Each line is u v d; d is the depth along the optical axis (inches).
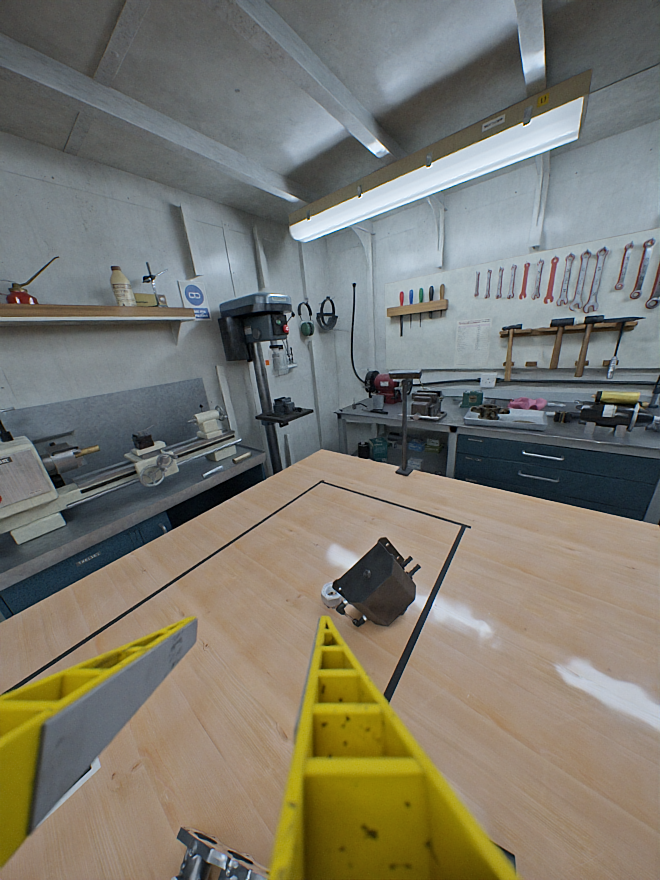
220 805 14.49
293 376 83.53
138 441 41.07
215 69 30.16
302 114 37.47
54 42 25.84
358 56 30.19
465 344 71.28
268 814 14.08
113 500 41.83
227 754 16.37
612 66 33.71
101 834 13.83
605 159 48.38
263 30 23.95
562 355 60.36
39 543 33.16
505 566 27.53
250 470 57.92
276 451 74.52
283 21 26.01
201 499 63.55
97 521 36.71
